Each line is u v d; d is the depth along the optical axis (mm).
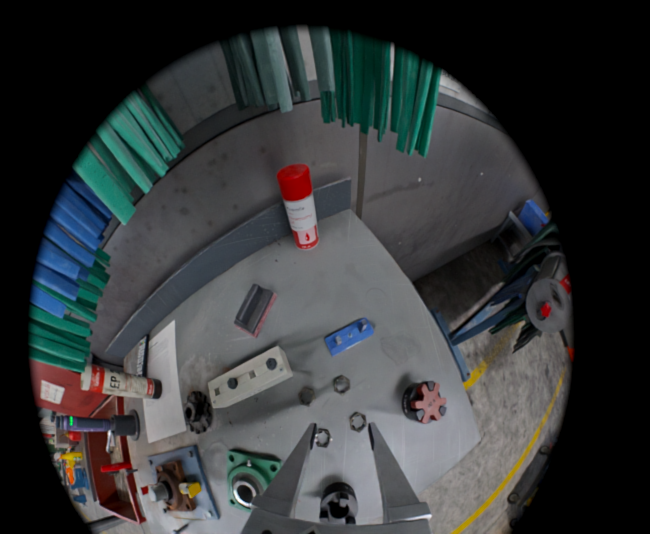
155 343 415
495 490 523
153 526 237
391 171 350
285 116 188
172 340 398
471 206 562
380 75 54
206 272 394
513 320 318
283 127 207
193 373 353
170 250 316
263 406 300
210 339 369
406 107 62
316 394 289
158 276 348
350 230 382
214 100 121
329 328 319
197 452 291
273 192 327
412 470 212
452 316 1069
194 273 376
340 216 404
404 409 240
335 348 293
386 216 514
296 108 178
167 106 91
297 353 318
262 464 254
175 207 246
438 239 779
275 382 291
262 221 351
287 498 90
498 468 583
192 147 171
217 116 146
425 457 213
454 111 149
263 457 266
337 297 334
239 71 60
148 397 316
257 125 189
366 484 224
